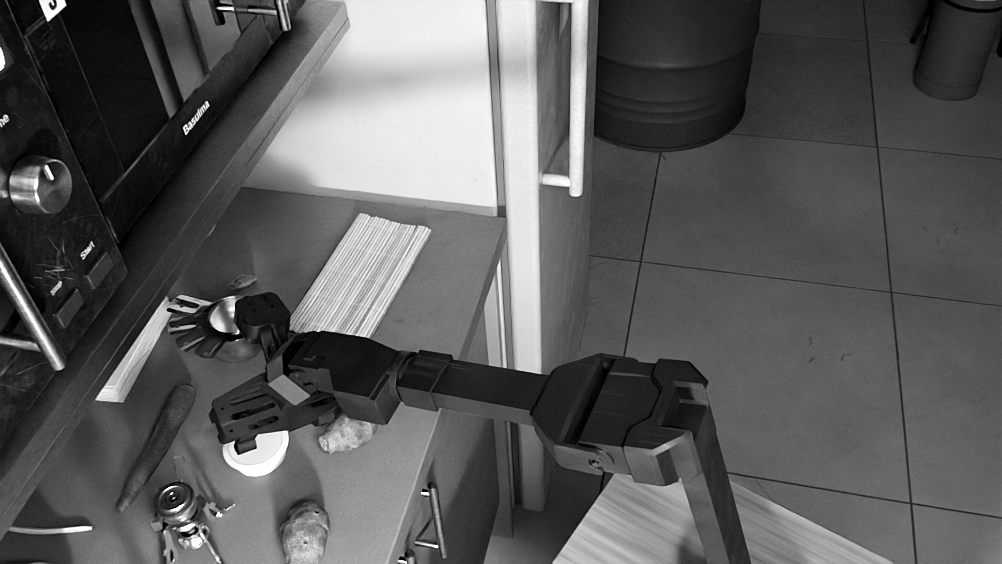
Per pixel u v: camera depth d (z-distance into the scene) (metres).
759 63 3.285
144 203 0.854
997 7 2.826
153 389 1.150
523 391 0.757
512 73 1.214
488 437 1.658
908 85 3.139
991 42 2.930
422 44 1.215
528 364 1.633
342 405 0.811
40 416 0.706
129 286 0.806
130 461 1.073
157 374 1.167
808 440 2.127
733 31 2.703
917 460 2.074
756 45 3.372
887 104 3.065
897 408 2.180
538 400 0.740
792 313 2.413
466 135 1.304
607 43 2.759
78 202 0.716
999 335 2.324
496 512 1.853
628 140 2.946
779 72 3.237
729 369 2.288
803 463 2.084
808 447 2.114
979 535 1.934
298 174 1.436
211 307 1.178
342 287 1.251
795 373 2.269
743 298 2.460
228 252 1.328
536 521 2.010
